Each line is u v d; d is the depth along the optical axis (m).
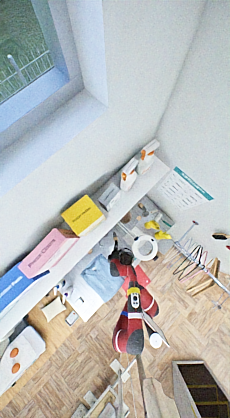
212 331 2.020
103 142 0.439
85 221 0.521
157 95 0.476
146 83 0.384
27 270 0.457
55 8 0.220
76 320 1.347
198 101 0.495
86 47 0.260
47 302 1.372
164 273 2.158
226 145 0.533
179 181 0.907
